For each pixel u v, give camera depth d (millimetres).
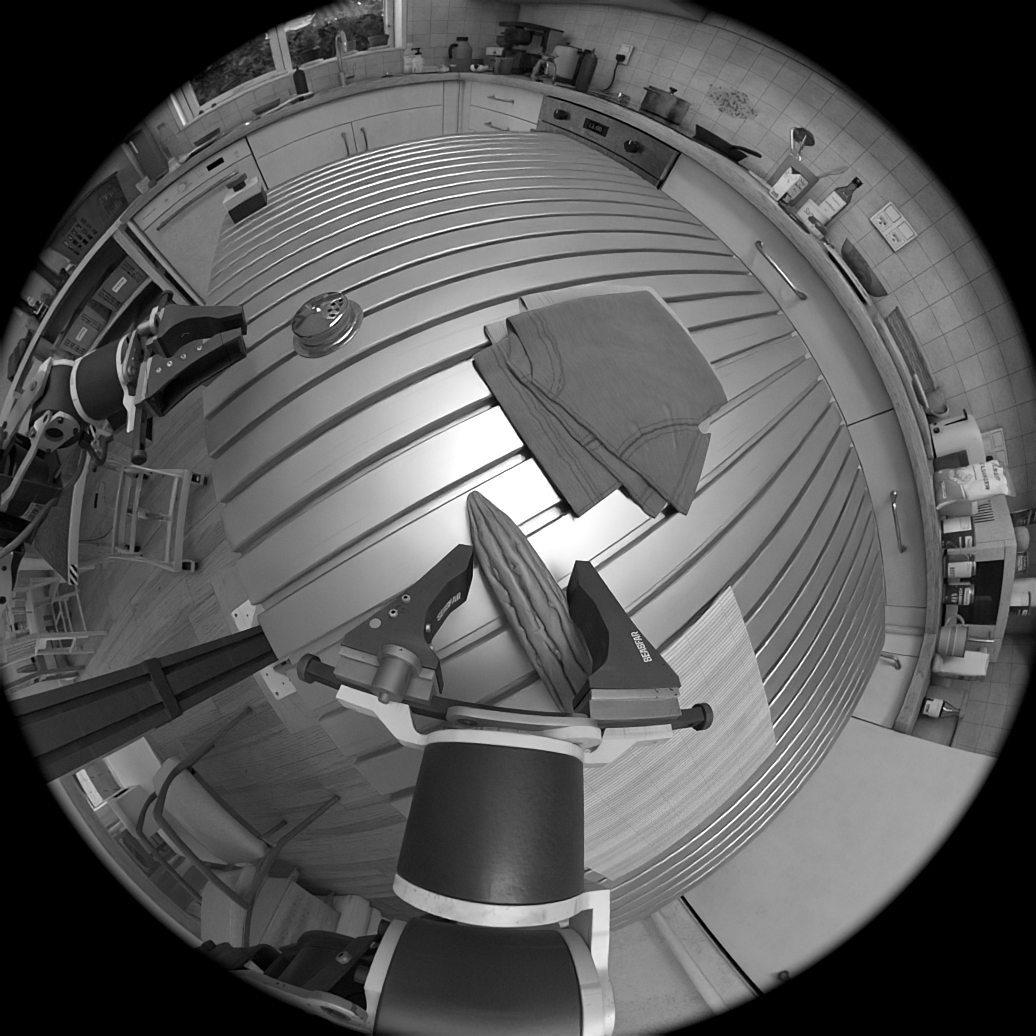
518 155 274
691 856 166
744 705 196
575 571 157
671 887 155
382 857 678
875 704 254
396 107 385
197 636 717
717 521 215
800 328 385
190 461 799
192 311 100
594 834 161
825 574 238
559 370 193
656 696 93
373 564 174
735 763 188
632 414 195
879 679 291
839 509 258
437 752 66
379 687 77
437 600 129
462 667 174
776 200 238
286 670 154
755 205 256
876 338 213
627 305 204
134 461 81
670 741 182
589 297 190
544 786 55
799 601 224
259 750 690
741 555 215
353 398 185
